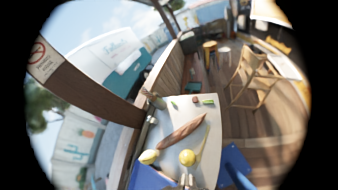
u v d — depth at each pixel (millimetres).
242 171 279
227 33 1719
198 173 150
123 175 198
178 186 57
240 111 689
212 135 209
